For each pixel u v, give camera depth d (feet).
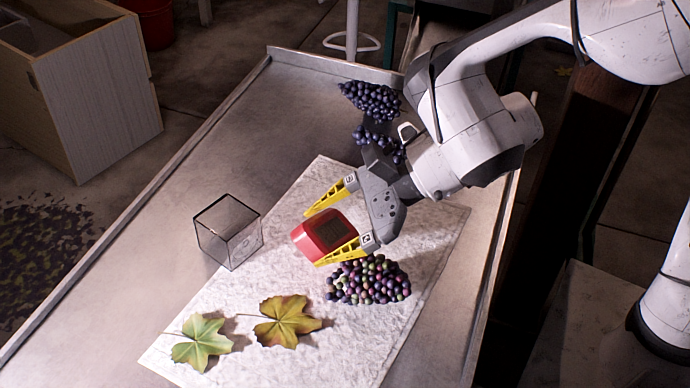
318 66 4.524
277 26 10.879
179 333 2.814
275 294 2.999
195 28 10.735
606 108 4.153
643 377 2.887
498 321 6.108
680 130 8.960
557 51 10.565
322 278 3.084
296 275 3.092
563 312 3.410
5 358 2.666
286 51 4.538
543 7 2.002
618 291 3.532
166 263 3.141
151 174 7.846
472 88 2.239
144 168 7.928
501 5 6.676
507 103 2.507
